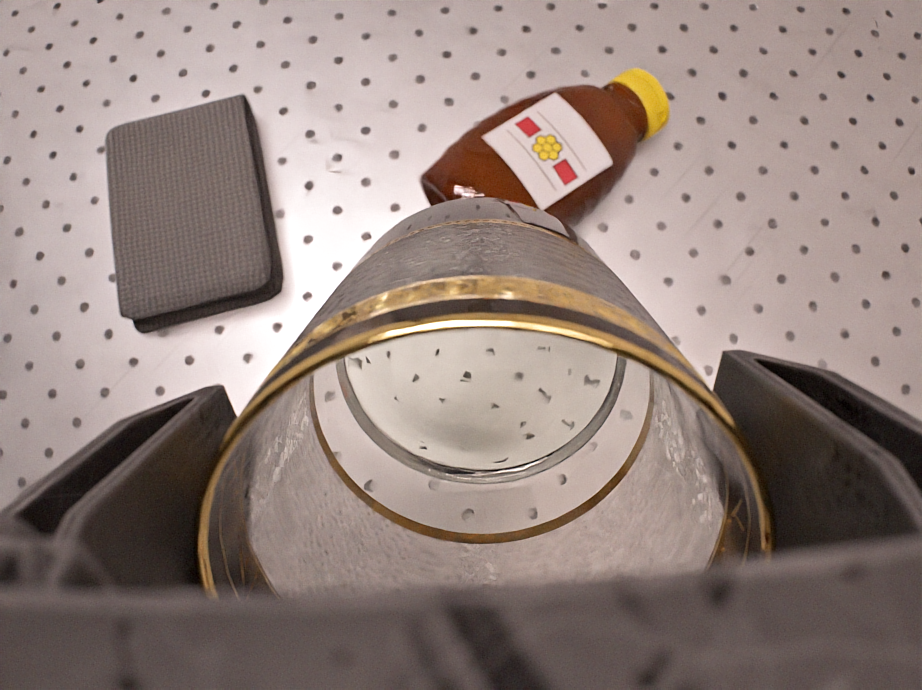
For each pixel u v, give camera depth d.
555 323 0.065
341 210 0.381
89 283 0.369
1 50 0.407
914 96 0.384
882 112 0.382
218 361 0.357
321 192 0.377
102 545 0.060
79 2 0.413
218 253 0.341
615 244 0.366
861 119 0.381
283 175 0.380
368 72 0.393
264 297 0.357
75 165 0.385
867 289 0.358
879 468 0.055
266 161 0.382
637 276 0.362
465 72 0.392
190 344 0.360
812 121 0.381
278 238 0.372
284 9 0.405
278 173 0.380
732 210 0.369
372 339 0.066
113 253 0.344
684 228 0.368
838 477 0.063
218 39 0.402
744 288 0.360
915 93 0.385
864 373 0.348
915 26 0.396
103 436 0.081
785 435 0.074
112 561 0.062
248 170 0.349
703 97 0.385
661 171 0.375
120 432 0.082
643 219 0.369
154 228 0.345
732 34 0.395
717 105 0.384
